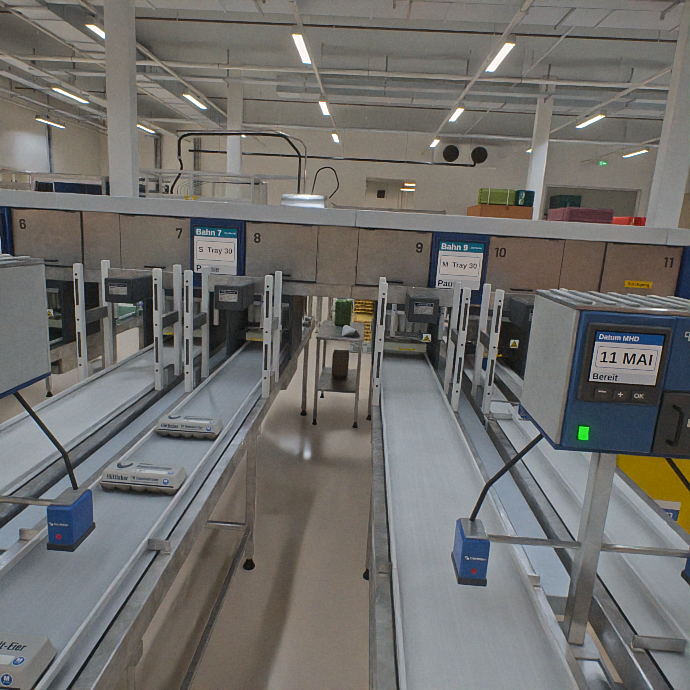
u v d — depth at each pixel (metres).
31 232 3.395
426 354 3.688
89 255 3.417
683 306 1.018
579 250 3.252
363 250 3.310
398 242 3.289
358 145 22.779
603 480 1.190
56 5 9.481
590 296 1.103
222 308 2.626
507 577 1.380
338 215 3.260
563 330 1.058
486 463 2.137
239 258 3.317
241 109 14.234
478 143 22.512
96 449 2.082
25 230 3.394
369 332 7.440
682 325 0.992
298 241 3.319
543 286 3.299
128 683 1.207
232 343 3.558
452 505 1.730
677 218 7.767
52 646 1.016
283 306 3.390
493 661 1.105
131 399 2.476
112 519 1.538
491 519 1.658
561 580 1.430
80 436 2.040
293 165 23.091
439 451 2.151
